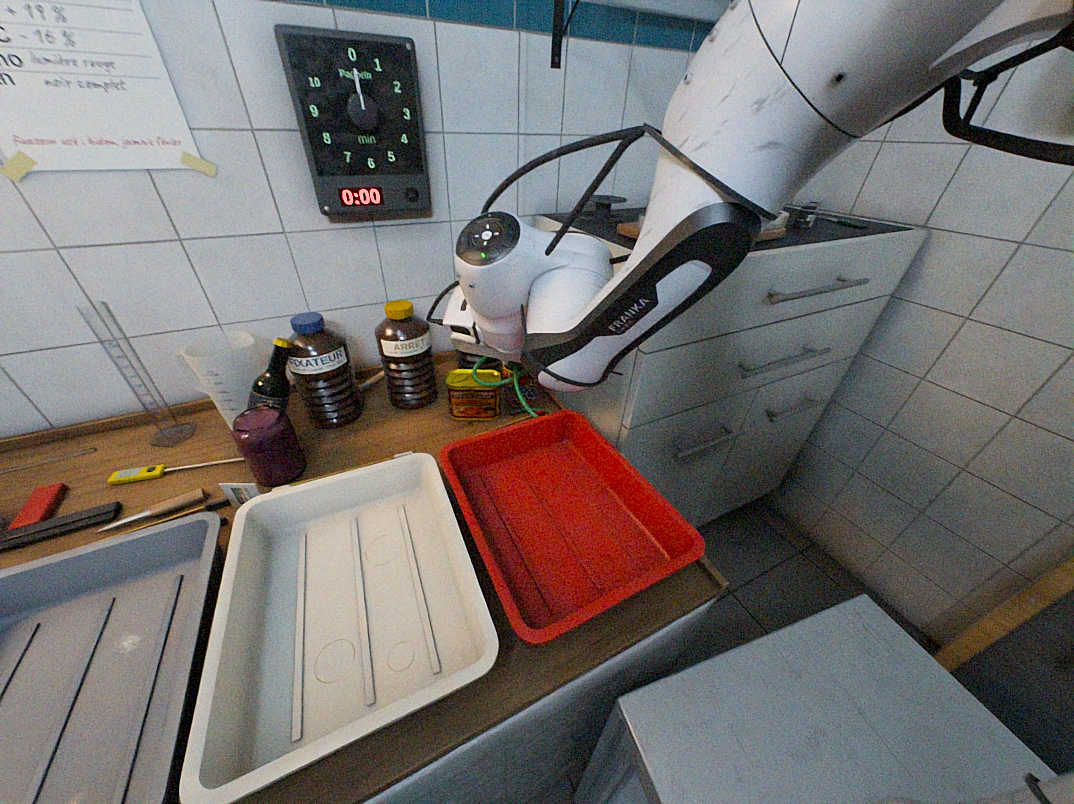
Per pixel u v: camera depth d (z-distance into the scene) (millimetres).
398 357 690
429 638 415
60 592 437
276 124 592
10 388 621
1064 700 682
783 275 659
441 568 484
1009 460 777
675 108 247
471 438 603
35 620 426
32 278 566
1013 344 738
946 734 402
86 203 550
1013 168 692
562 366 373
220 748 314
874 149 858
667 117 256
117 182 552
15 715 358
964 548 870
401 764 338
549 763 616
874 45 172
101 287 604
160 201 581
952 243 782
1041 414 726
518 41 667
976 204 741
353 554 496
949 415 843
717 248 249
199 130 560
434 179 723
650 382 658
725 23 213
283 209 650
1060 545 741
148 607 439
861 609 507
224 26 519
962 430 830
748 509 1293
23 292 570
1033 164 672
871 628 487
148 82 515
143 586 459
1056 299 682
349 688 379
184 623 426
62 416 670
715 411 805
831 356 903
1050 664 694
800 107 198
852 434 1026
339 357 653
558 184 834
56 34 466
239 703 354
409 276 797
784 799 360
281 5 531
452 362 919
